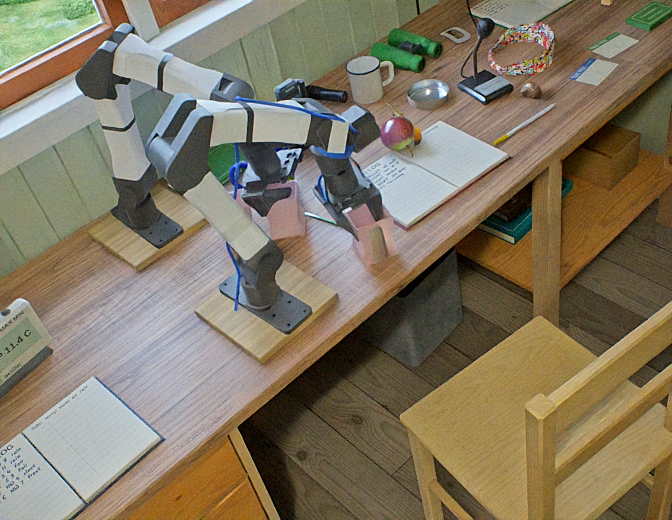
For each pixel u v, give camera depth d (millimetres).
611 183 2315
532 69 1890
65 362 1463
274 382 1347
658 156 2406
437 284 2143
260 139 1243
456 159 1692
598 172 2318
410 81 1977
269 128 1242
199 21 1785
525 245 2222
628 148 2294
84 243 1716
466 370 1649
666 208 2448
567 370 1607
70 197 1736
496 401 1581
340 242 1579
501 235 2249
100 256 1674
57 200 1717
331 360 2320
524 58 1966
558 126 1739
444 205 1609
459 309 2298
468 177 1641
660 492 1612
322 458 2081
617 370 1157
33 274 1668
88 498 1225
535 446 1129
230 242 1320
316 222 1637
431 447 1532
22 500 1241
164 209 1728
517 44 2021
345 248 1564
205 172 1191
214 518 1441
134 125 1518
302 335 1414
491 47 2031
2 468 1293
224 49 1852
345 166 1370
